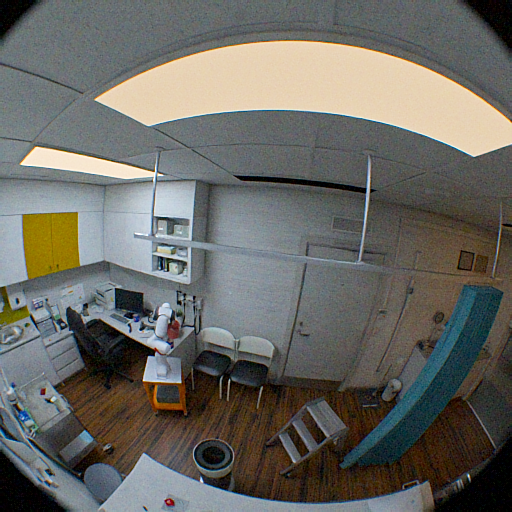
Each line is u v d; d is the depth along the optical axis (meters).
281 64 0.261
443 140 0.320
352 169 0.923
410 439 0.604
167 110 0.457
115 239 2.203
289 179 1.425
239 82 0.335
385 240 1.735
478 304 0.479
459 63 0.083
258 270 2.113
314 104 0.391
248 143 0.780
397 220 1.673
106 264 2.691
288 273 2.037
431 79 0.156
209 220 2.180
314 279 1.980
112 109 0.387
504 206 0.464
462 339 0.521
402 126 0.359
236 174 1.435
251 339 2.200
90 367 1.782
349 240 1.838
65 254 1.663
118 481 0.372
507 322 0.782
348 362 1.984
